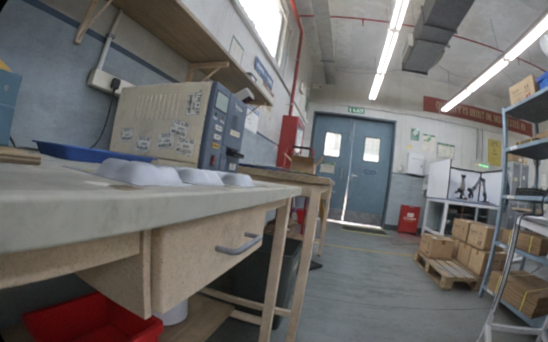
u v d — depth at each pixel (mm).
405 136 4844
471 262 1878
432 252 2272
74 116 651
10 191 74
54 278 581
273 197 559
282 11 2653
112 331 577
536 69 2552
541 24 1083
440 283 1778
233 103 786
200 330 746
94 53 665
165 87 709
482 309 1252
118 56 782
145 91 730
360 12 3157
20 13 304
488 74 2551
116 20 692
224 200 316
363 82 5092
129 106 745
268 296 914
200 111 673
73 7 499
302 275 1007
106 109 791
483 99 4386
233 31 1655
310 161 2258
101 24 648
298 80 4077
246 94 1317
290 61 3388
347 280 1938
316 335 1105
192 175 352
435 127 4686
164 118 699
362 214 5130
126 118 745
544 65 2294
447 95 4626
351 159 5239
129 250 206
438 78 4542
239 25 1723
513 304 992
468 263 1933
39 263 108
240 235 449
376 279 1992
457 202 3353
